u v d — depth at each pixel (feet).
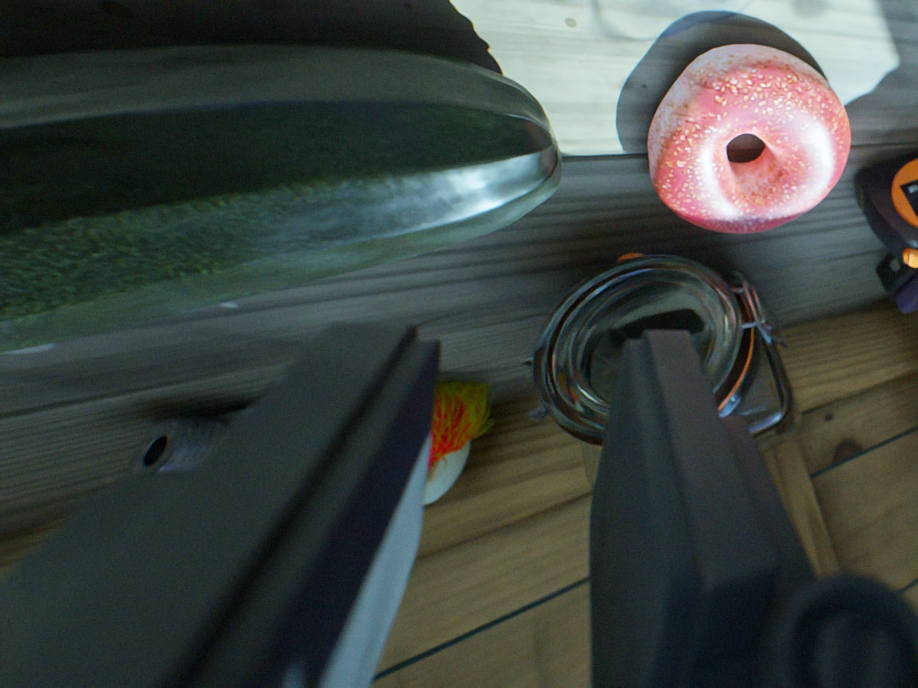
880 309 1.544
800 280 1.124
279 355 0.625
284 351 0.623
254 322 0.563
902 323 1.544
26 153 0.252
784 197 0.667
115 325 0.330
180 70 0.282
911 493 1.434
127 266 0.285
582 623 1.011
